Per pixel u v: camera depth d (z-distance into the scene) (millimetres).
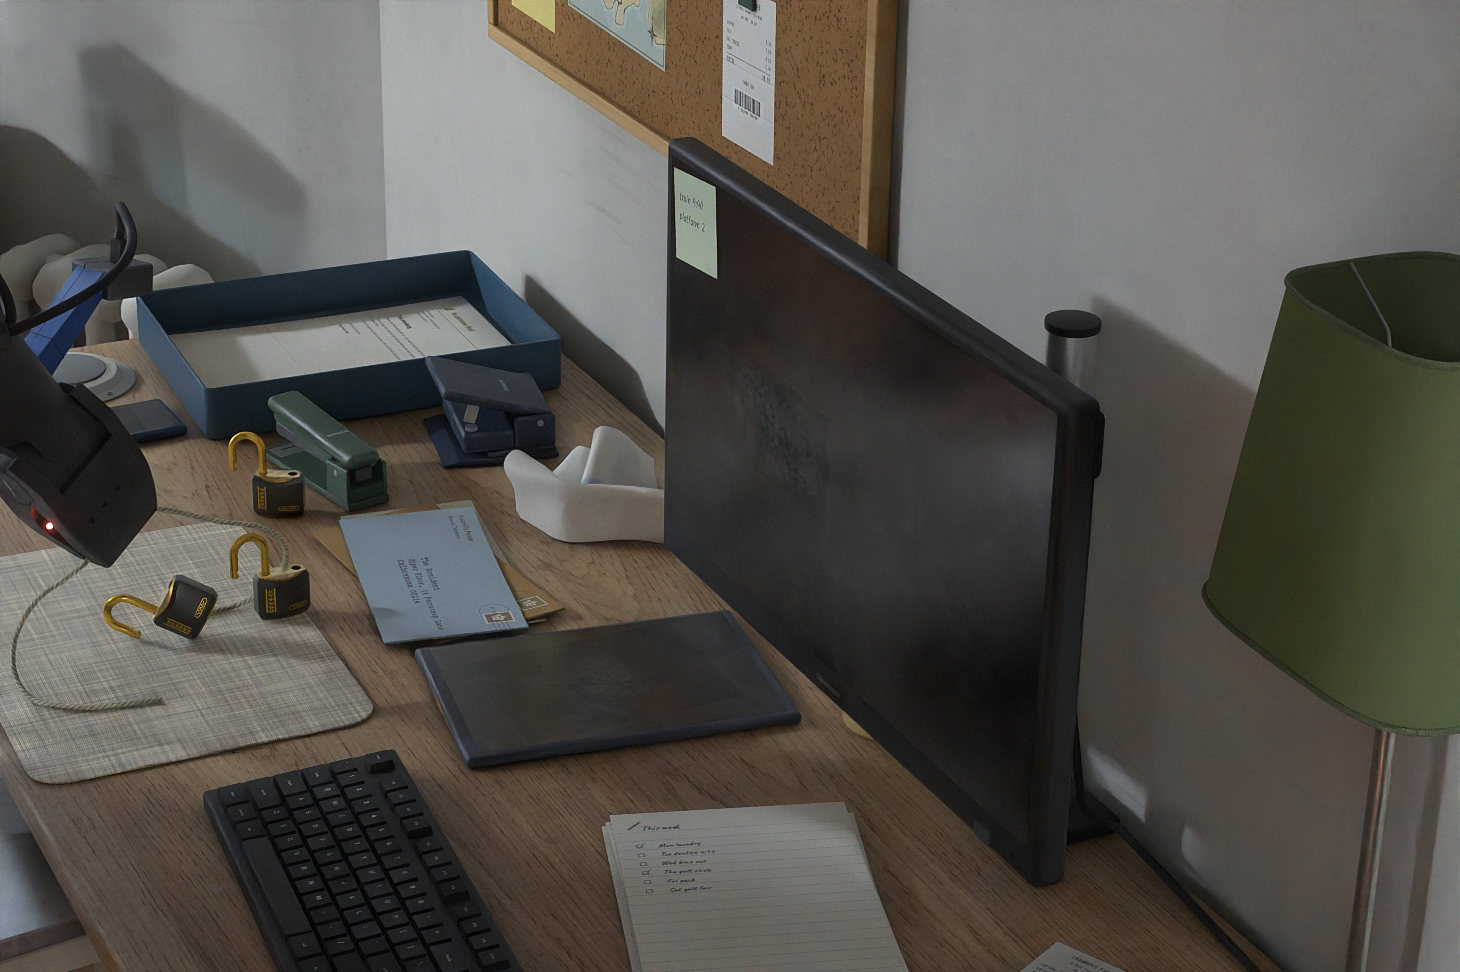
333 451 2460
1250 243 1808
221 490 2492
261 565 2260
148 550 2380
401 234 3199
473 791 2053
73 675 2188
